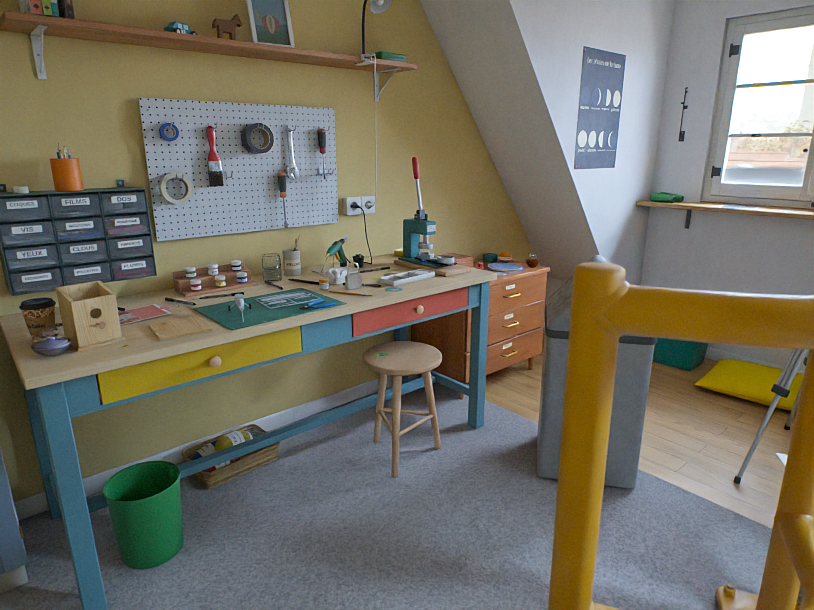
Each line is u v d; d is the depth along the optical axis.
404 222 2.454
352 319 1.894
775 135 2.895
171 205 1.992
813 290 2.872
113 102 1.822
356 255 2.430
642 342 1.874
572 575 0.993
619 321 0.849
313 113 2.291
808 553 1.184
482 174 3.092
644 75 3.082
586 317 0.867
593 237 3.084
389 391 2.491
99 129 1.812
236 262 2.114
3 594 1.573
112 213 1.758
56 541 1.787
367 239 2.466
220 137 2.057
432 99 2.734
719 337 0.807
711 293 0.819
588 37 2.662
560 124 2.660
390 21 2.474
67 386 1.343
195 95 1.989
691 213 3.271
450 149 2.887
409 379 3.033
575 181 2.848
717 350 3.294
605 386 0.892
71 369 1.317
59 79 1.711
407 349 2.220
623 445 1.998
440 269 2.299
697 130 3.161
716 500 1.994
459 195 3.005
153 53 1.870
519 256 3.482
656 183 3.397
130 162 1.894
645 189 3.372
